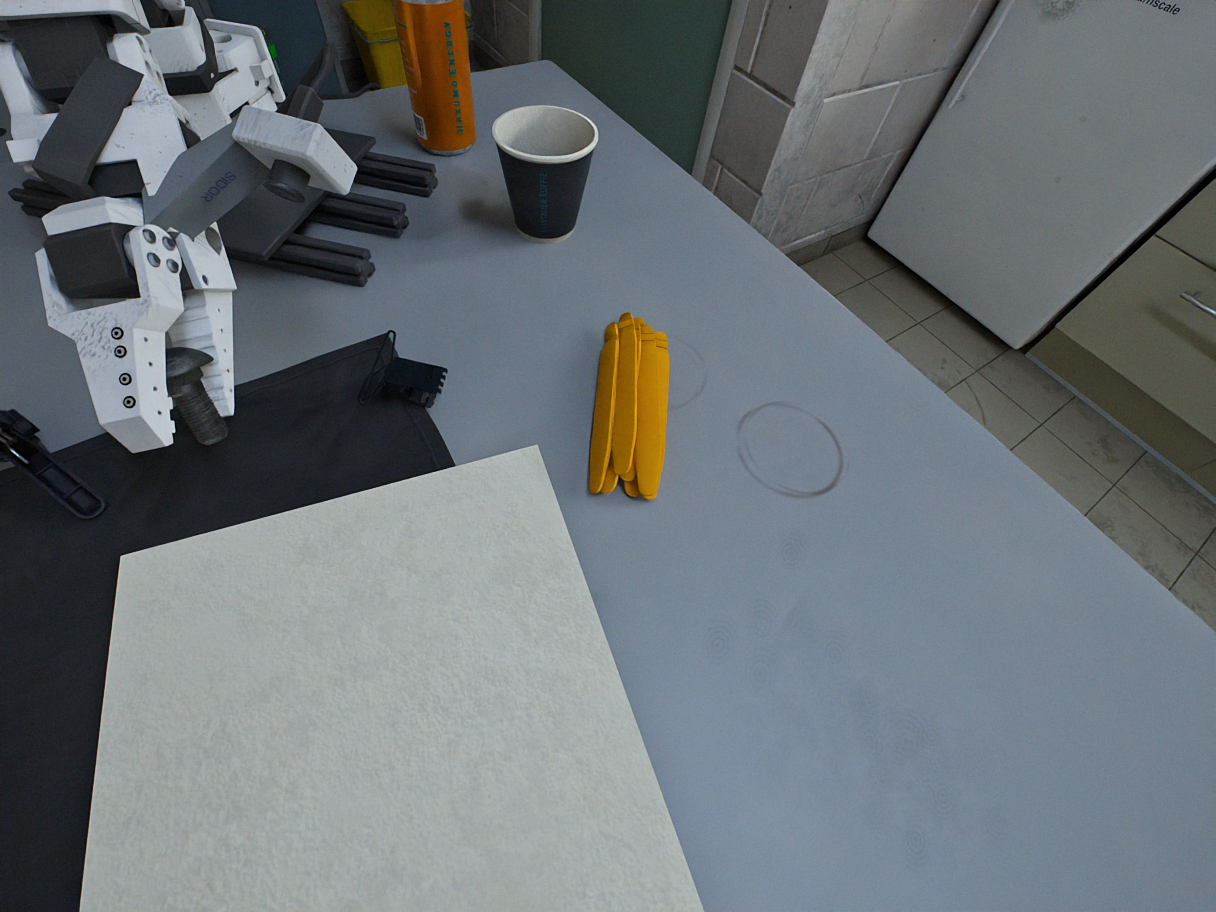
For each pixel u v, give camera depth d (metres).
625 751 0.223
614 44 1.472
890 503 0.309
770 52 1.057
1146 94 1.010
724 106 1.215
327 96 0.477
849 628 0.264
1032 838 0.218
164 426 0.215
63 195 0.376
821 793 0.222
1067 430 1.323
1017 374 1.424
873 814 0.219
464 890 0.192
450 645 0.241
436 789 0.209
